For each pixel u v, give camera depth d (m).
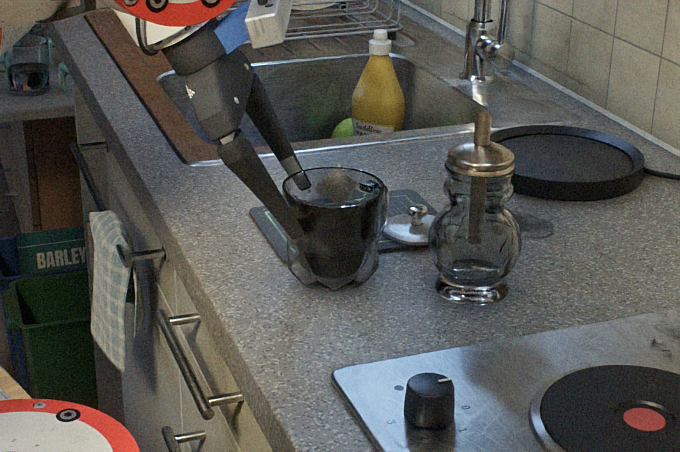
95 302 1.446
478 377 0.869
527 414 0.824
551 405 0.821
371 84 1.556
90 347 2.276
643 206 1.194
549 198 1.204
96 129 1.998
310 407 0.839
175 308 1.327
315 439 0.802
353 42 1.786
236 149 0.900
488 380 0.866
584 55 1.499
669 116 1.344
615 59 1.434
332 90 1.703
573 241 1.112
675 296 1.009
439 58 1.687
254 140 1.686
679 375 0.861
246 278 1.028
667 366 0.888
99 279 1.408
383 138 1.365
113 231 1.356
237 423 1.097
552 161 1.265
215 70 0.910
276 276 1.033
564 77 1.553
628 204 1.199
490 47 1.519
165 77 1.598
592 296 1.007
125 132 1.377
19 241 2.579
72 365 2.280
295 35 1.819
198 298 1.036
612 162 1.265
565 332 0.935
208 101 0.901
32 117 1.995
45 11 0.410
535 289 1.017
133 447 0.508
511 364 0.887
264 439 1.004
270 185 0.935
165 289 1.373
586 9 1.481
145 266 1.490
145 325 1.552
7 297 2.321
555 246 1.101
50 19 0.421
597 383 0.849
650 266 1.064
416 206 1.105
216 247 1.086
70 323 2.230
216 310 0.974
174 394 1.406
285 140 1.022
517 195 1.216
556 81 1.574
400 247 1.086
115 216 1.389
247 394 0.904
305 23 1.890
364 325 0.953
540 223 1.150
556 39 1.560
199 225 1.132
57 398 2.301
